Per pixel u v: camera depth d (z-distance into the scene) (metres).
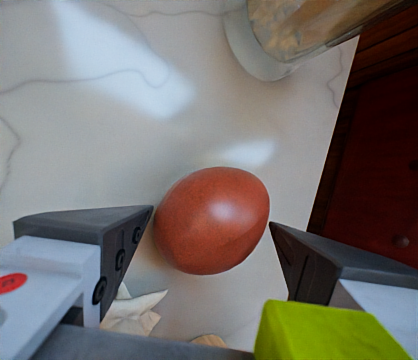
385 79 0.511
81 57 0.110
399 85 0.479
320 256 0.065
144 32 0.125
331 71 0.213
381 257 0.068
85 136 0.113
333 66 0.214
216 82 0.150
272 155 0.179
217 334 0.161
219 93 0.151
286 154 0.187
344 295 0.053
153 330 0.136
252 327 0.178
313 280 0.067
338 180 0.521
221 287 0.161
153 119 0.130
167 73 0.133
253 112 0.167
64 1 0.106
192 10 0.138
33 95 0.102
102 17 0.114
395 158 0.434
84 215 0.071
